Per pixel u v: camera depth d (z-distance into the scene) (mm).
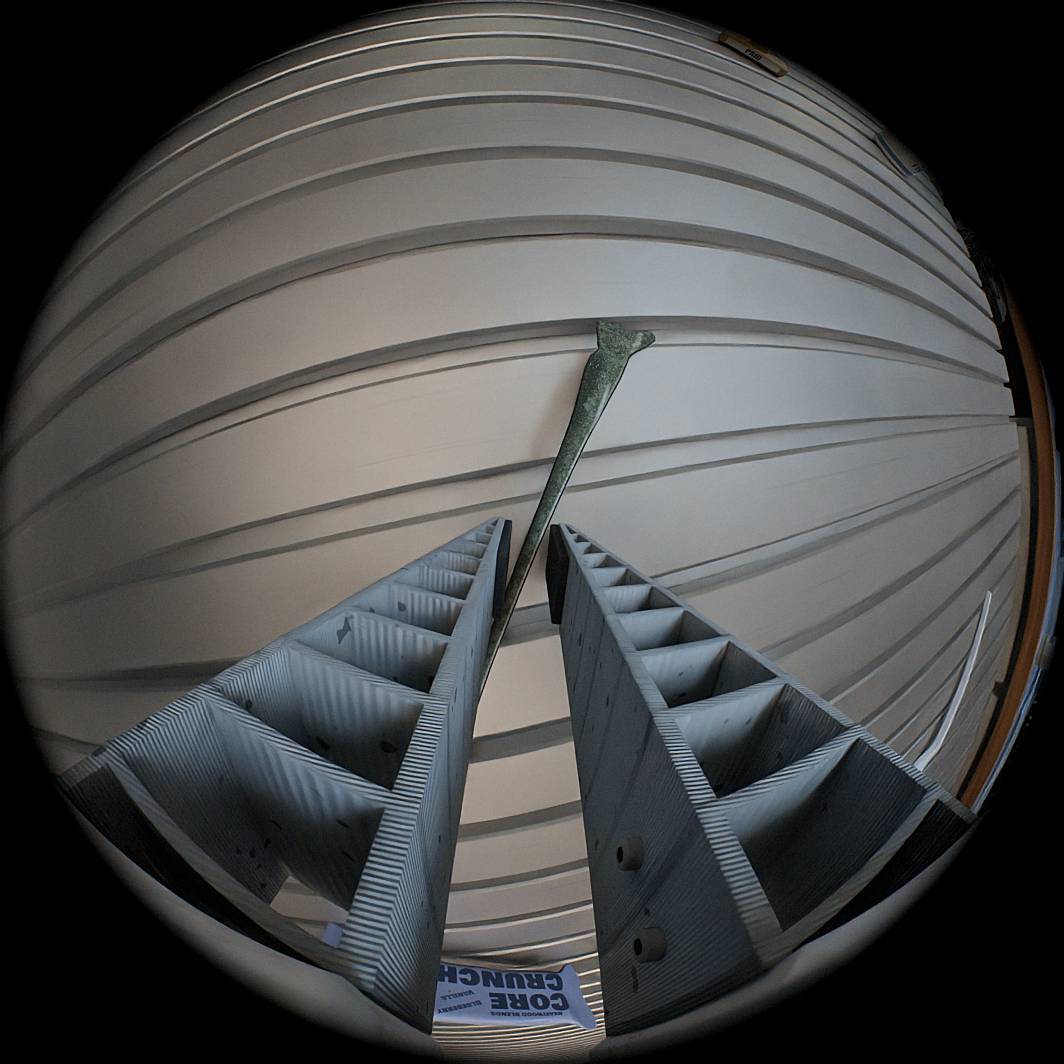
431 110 94
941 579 163
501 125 100
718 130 117
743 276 120
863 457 138
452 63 92
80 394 91
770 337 137
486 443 113
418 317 106
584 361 115
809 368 128
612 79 101
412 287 105
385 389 107
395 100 90
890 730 170
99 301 81
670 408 121
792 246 123
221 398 98
